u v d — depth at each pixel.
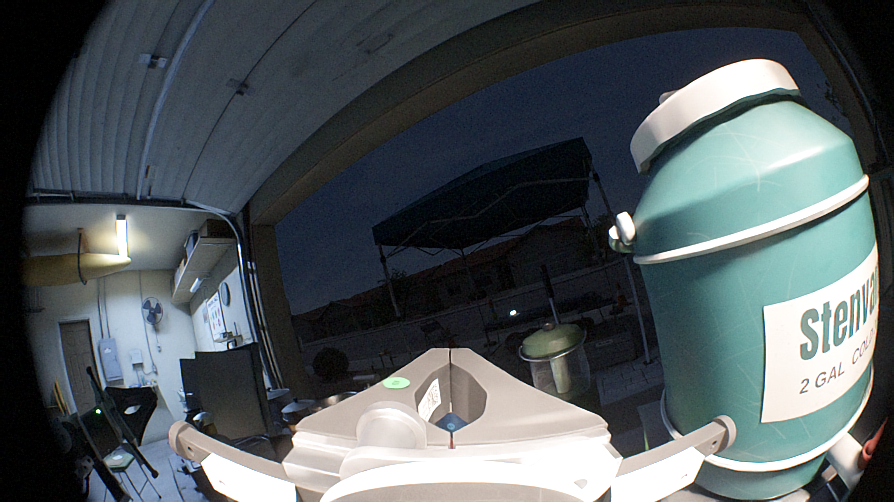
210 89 0.714
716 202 0.093
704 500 0.095
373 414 0.053
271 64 0.799
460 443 0.059
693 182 0.109
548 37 0.974
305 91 1.025
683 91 0.106
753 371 0.081
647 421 0.236
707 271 0.107
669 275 0.138
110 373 1.247
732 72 0.075
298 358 1.957
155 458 1.154
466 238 5.161
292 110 1.101
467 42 1.092
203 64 0.567
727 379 0.097
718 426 0.053
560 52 1.103
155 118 0.567
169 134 0.748
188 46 0.428
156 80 0.431
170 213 1.818
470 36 1.084
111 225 1.164
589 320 3.759
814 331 0.051
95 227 0.936
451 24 0.897
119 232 1.303
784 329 0.066
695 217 0.107
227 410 0.506
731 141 0.088
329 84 1.042
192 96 0.671
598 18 0.849
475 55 1.079
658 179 0.148
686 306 0.127
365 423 0.053
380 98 1.294
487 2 0.804
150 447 1.364
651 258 0.150
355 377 0.634
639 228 0.160
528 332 2.936
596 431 0.060
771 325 0.073
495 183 2.468
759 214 0.074
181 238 2.368
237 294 2.033
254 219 1.841
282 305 1.980
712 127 0.102
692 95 0.101
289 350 1.905
